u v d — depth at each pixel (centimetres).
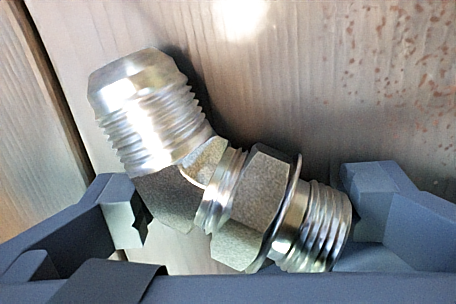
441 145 9.5
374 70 8.8
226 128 10.1
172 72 7.9
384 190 8.1
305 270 8.0
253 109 9.7
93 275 5.3
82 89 10.1
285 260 8.1
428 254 7.7
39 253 6.9
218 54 9.1
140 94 7.3
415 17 8.1
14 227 13.3
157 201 8.2
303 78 9.1
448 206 7.4
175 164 7.6
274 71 9.1
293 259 7.9
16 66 10.0
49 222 7.9
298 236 7.8
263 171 7.8
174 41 9.1
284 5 8.3
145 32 9.1
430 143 9.5
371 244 9.9
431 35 8.3
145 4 8.7
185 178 7.7
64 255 7.9
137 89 7.3
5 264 6.7
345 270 10.1
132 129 7.5
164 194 8.1
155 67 7.5
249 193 7.5
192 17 8.7
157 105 7.5
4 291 5.3
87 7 9.0
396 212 8.1
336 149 10.0
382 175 8.7
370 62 8.7
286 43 8.7
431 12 8.0
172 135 7.7
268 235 7.6
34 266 6.6
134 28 9.1
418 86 8.8
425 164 9.9
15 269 6.6
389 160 9.4
